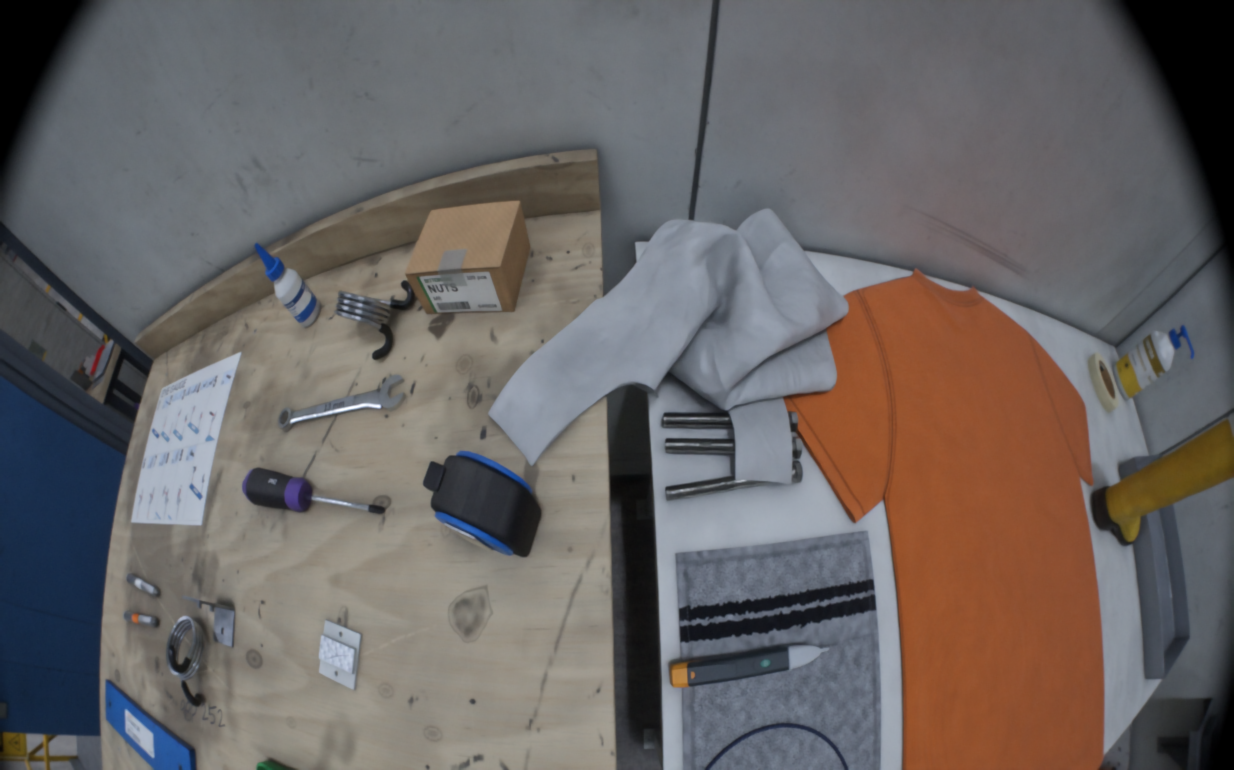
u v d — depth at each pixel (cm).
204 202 26.8
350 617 28.8
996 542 32.1
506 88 28.1
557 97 29.5
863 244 42.4
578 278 36.6
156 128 15.9
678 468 37.2
